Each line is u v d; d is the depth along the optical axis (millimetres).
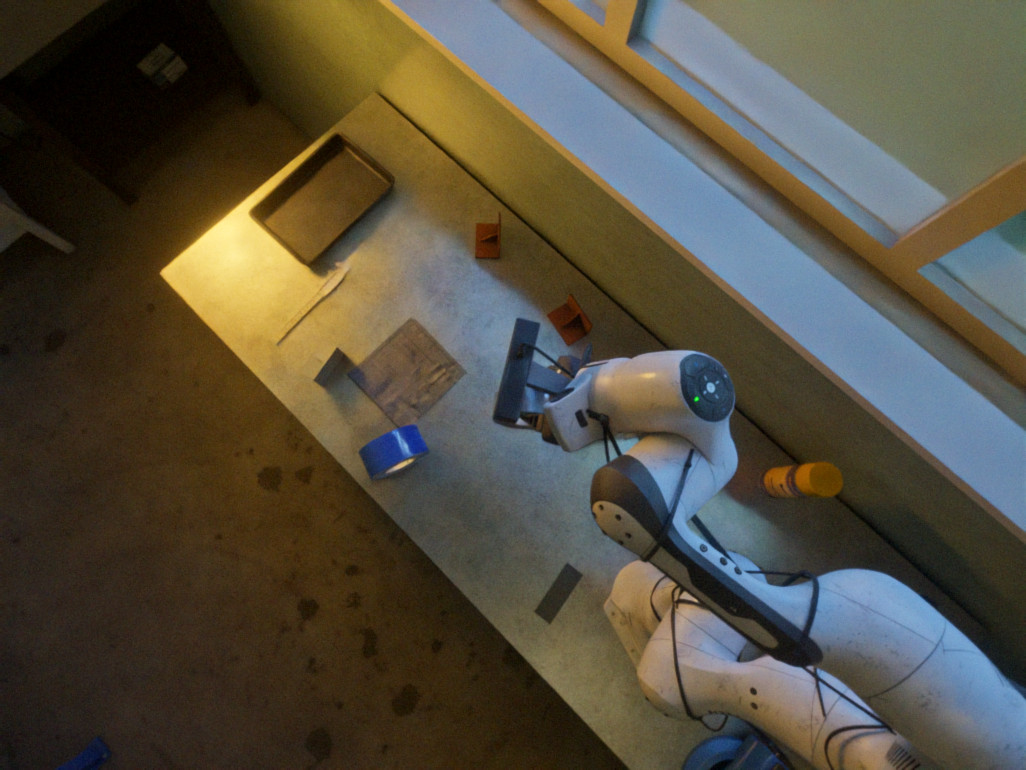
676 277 1042
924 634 491
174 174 2403
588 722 1112
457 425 1247
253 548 2055
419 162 1395
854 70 720
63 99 2288
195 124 2458
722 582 524
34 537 2070
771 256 899
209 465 2124
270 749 1907
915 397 846
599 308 1306
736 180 930
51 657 1977
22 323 2257
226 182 2393
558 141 950
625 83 974
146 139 2243
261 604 2012
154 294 2281
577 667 1135
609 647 1143
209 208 2366
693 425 558
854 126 775
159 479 2114
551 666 1135
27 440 2151
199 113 2470
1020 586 958
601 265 1238
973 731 463
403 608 2005
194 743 1913
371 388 1259
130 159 2225
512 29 1001
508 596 1166
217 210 2364
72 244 2318
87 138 2246
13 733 1924
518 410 652
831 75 747
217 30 2230
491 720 1923
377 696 1942
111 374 2207
